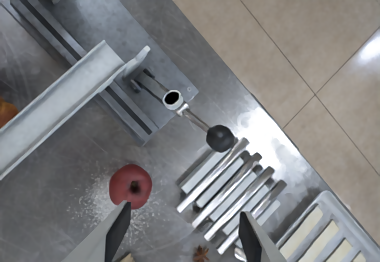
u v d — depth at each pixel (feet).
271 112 4.924
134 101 1.503
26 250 1.536
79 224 1.594
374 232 5.486
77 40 1.534
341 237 1.973
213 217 1.693
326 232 1.931
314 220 1.907
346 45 5.227
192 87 1.684
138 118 1.500
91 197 1.604
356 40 5.273
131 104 1.491
